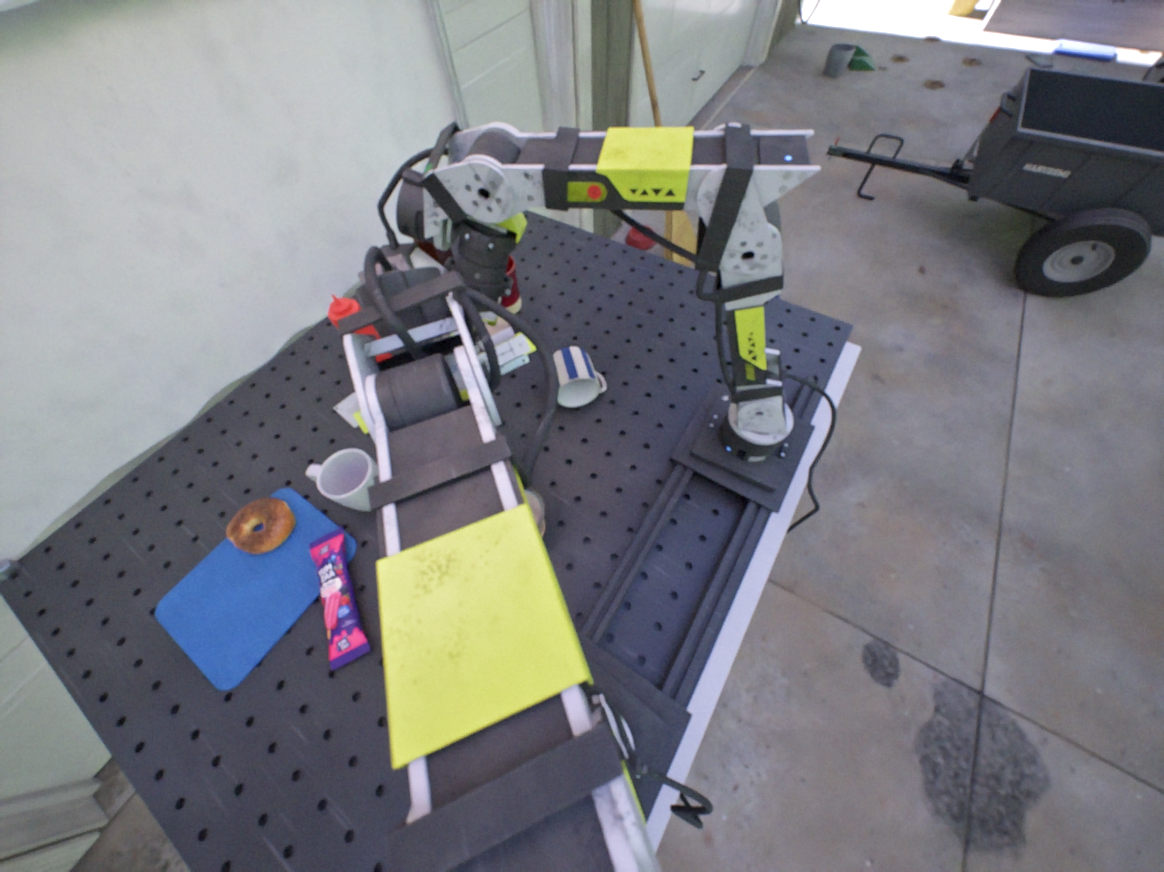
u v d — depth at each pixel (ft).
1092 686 4.118
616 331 2.923
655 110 5.738
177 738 1.826
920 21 12.731
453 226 1.411
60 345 2.064
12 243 1.826
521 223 1.421
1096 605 4.476
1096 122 6.809
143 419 2.503
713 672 1.858
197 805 1.705
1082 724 3.973
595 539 2.180
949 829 3.652
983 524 4.969
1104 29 11.061
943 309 6.737
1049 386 5.898
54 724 3.581
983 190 6.534
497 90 4.744
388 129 2.938
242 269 2.604
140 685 1.940
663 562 2.103
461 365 0.777
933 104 10.121
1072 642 4.315
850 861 3.581
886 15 13.112
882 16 13.088
